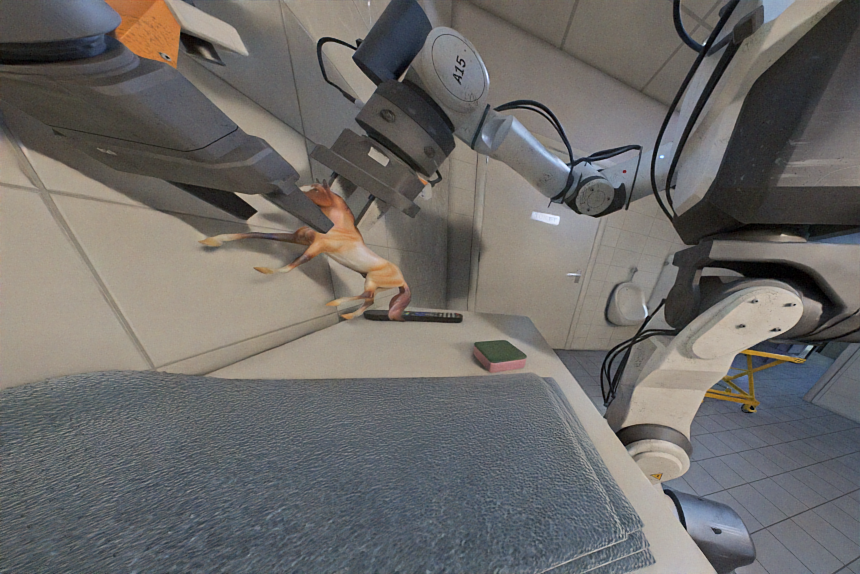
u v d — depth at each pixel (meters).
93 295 0.182
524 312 2.040
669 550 0.145
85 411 0.158
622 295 2.212
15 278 0.151
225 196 0.206
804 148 0.187
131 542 0.103
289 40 0.320
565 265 1.946
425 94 0.253
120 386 0.176
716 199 0.241
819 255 0.248
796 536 0.772
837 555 0.731
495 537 0.124
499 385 0.282
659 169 0.415
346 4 0.421
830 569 0.687
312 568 0.102
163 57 0.138
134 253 0.201
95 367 0.187
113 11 0.113
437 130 0.271
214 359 0.270
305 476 0.142
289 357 0.305
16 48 0.101
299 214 0.204
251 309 0.306
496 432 0.204
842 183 0.196
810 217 0.222
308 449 0.161
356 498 0.134
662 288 2.221
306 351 0.328
